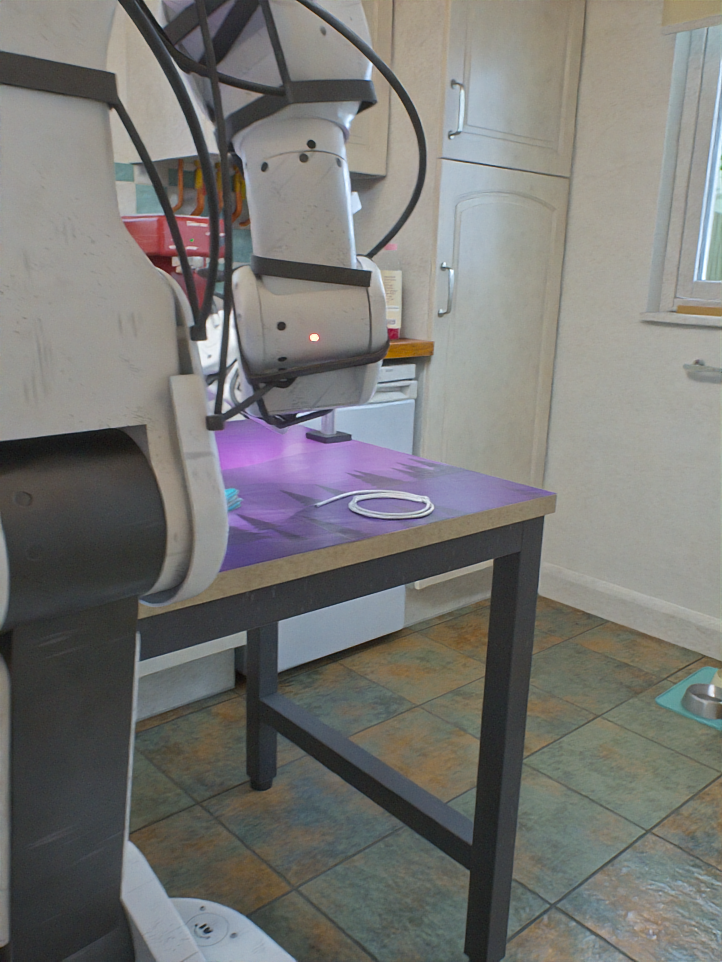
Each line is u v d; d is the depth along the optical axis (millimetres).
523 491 1214
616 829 1769
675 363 2559
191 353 633
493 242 2531
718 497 2518
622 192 2610
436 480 1260
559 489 2933
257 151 683
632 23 2514
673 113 2491
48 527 557
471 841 1366
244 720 2138
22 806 633
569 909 1542
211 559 645
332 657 2498
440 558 1089
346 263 711
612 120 2602
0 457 566
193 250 1984
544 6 2472
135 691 680
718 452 2499
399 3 2355
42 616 583
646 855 1693
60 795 655
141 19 405
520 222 2594
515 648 1239
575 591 2923
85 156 570
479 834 1339
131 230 1997
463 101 2284
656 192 2530
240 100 695
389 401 2391
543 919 1516
